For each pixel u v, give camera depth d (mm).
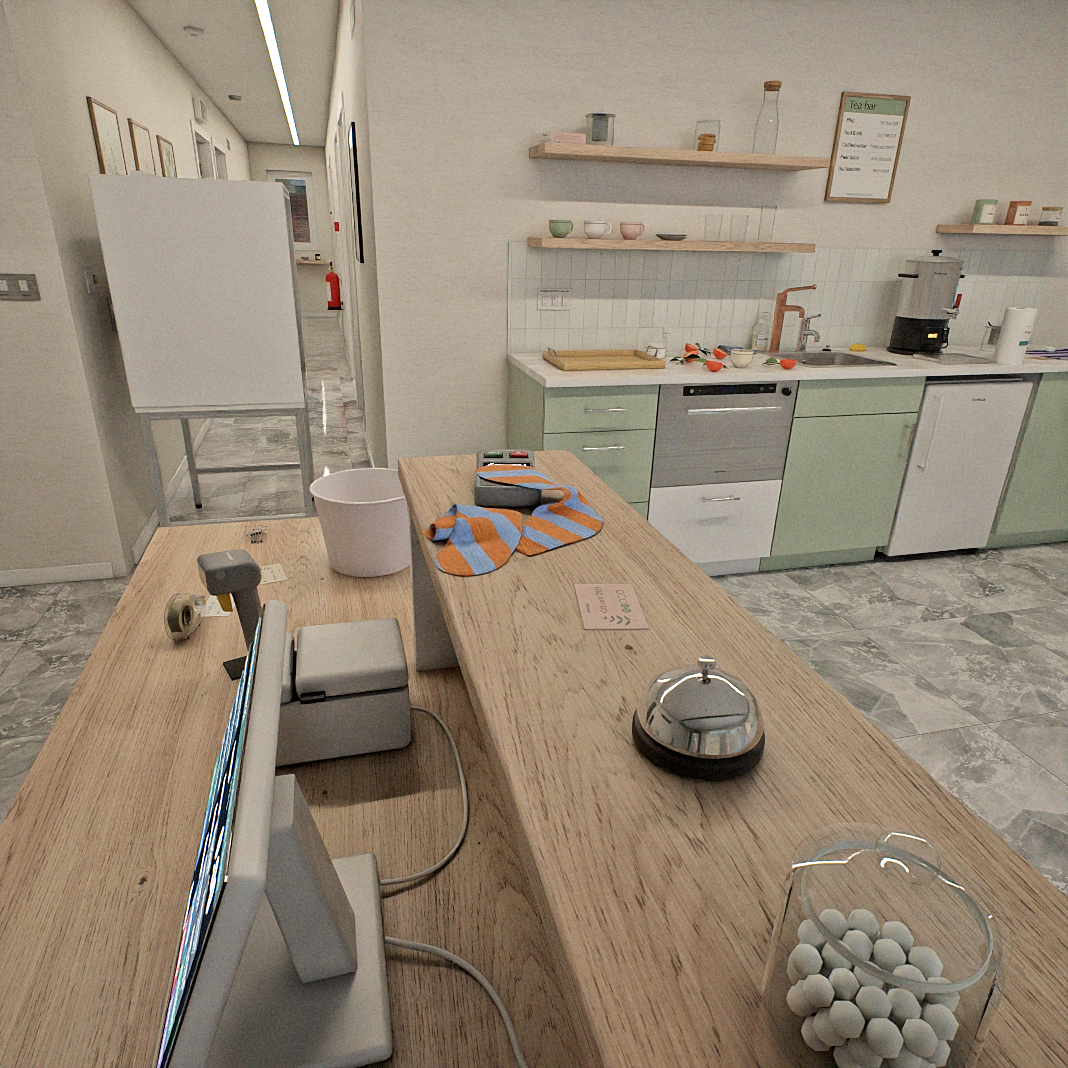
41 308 2677
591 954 341
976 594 3160
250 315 2852
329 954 657
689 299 3290
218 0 3942
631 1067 296
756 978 333
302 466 3141
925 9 3086
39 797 897
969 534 3483
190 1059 463
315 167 11190
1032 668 2623
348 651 969
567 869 386
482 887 789
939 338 3330
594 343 3253
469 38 2701
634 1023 312
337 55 4656
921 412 3152
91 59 3257
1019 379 3290
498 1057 629
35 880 785
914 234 3463
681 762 448
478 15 2682
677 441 2888
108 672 1145
